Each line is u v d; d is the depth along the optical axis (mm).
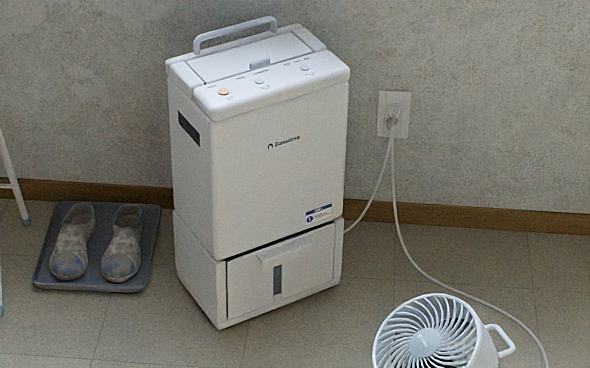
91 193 2873
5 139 2808
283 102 2295
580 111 2639
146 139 2776
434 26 2545
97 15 2594
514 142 2701
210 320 2587
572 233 2830
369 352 2520
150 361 2489
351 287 2677
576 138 2682
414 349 2197
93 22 2605
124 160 2817
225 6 2556
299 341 2542
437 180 2779
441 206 2814
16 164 2849
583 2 2484
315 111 2344
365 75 2629
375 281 2694
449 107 2660
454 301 2223
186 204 2477
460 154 2732
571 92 2613
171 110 2392
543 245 2801
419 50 2582
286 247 2491
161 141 2776
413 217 2839
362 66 2616
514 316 2613
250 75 2303
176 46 2624
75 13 2595
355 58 2606
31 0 2585
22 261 2727
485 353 2164
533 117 2658
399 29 2555
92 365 2478
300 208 2467
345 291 2666
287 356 2507
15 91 2727
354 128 2713
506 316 2612
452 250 2782
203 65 2332
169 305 2622
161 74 2669
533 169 2740
